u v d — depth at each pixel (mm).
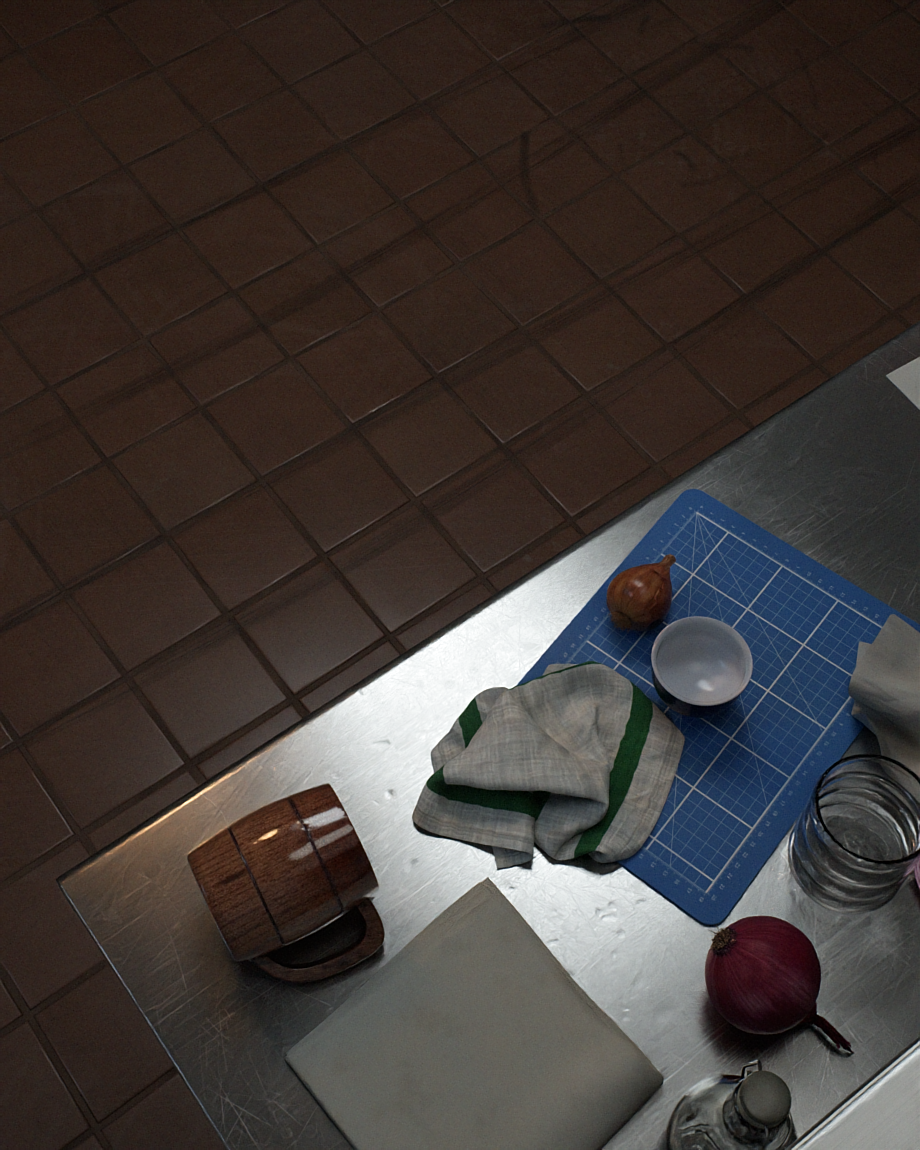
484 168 2733
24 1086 1956
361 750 1200
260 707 2213
